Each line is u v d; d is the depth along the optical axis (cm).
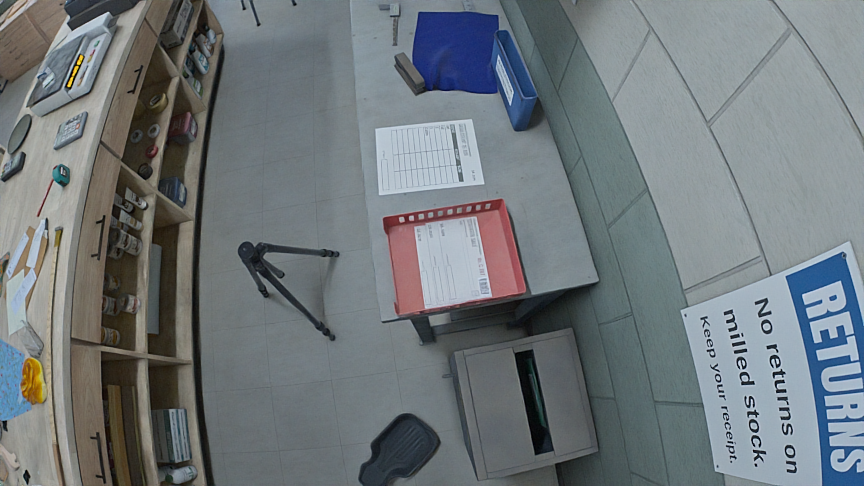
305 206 198.0
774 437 38.6
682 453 62.4
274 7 255.5
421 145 106.4
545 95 108.5
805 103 30.6
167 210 166.6
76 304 92.0
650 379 74.2
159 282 166.7
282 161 207.3
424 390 168.4
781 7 29.3
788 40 30.2
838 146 27.4
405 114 110.1
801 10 26.8
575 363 113.9
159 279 167.0
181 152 196.3
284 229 193.5
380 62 117.3
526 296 92.8
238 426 159.4
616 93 71.1
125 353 113.9
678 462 63.7
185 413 148.1
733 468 46.8
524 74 99.5
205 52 217.8
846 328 28.1
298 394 166.1
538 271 94.7
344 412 164.1
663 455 69.5
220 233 192.2
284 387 166.9
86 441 80.3
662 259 66.0
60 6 214.3
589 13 72.9
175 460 129.8
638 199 71.1
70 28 123.6
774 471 37.6
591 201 92.3
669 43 51.6
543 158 105.7
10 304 83.5
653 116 60.9
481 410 109.0
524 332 177.9
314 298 181.7
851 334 27.4
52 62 109.2
